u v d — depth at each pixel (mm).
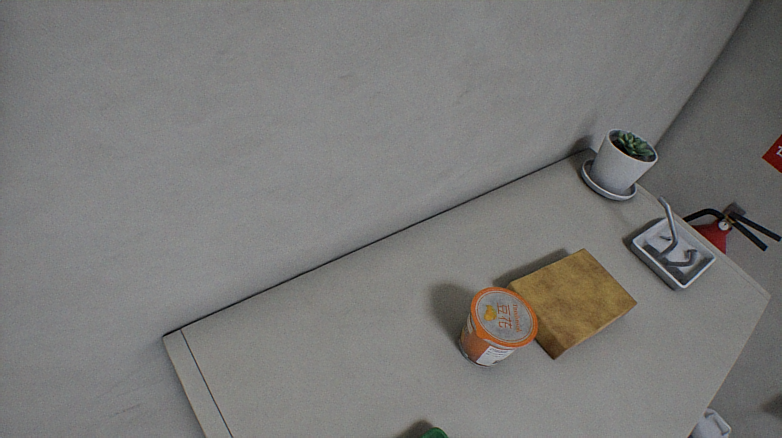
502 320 405
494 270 537
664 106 922
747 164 961
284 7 252
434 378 426
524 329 403
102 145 243
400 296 486
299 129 331
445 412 404
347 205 445
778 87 841
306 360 416
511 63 439
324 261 499
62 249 274
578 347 479
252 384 392
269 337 426
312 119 332
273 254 428
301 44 278
